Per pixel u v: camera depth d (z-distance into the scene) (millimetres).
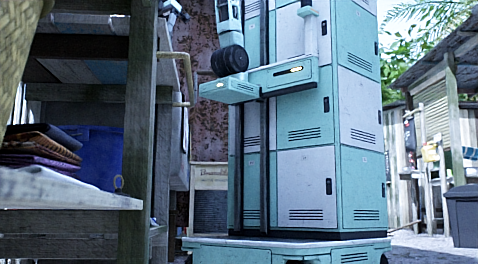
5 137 730
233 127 2016
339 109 1685
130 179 1005
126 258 974
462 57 6324
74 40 1253
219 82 1762
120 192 920
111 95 1730
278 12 1932
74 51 1247
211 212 3005
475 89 7357
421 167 8418
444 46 5931
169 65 1518
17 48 526
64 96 1717
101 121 1800
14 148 726
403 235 6132
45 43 1245
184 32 3312
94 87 1731
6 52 498
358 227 1679
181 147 2010
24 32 539
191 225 2957
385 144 9527
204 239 1686
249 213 1883
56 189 427
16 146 732
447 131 6117
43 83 1720
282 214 1770
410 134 6432
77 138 1201
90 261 1710
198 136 3187
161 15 1595
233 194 1959
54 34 1252
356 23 1867
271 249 1475
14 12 501
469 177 6016
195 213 2997
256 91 1839
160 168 1715
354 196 1686
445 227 5651
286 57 1868
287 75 1768
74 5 1100
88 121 1796
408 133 6479
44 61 1486
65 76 1645
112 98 1728
